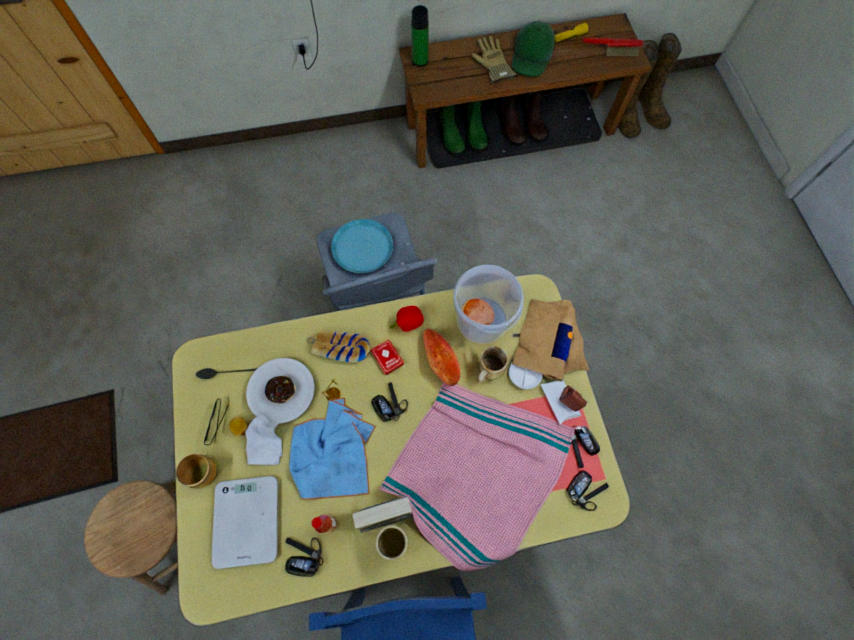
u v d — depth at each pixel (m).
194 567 1.476
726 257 2.711
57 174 2.860
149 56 2.394
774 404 2.429
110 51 2.337
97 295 2.599
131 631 2.073
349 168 2.896
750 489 2.290
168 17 2.254
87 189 2.827
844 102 2.450
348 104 2.877
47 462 2.293
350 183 2.859
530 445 1.594
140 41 2.323
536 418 1.636
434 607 1.271
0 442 2.323
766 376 2.478
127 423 2.369
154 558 1.759
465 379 1.683
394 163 2.911
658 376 2.473
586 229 2.766
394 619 1.694
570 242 2.736
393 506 1.418
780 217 2.803
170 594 2.120
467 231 2.755
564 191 2.853
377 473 1.573
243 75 2.580
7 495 2.243
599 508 1.543
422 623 1.691
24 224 2.743
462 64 2.560
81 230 2.734
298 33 2.441
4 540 2.190
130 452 2.323
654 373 2.478
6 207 2.780
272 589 1.457
